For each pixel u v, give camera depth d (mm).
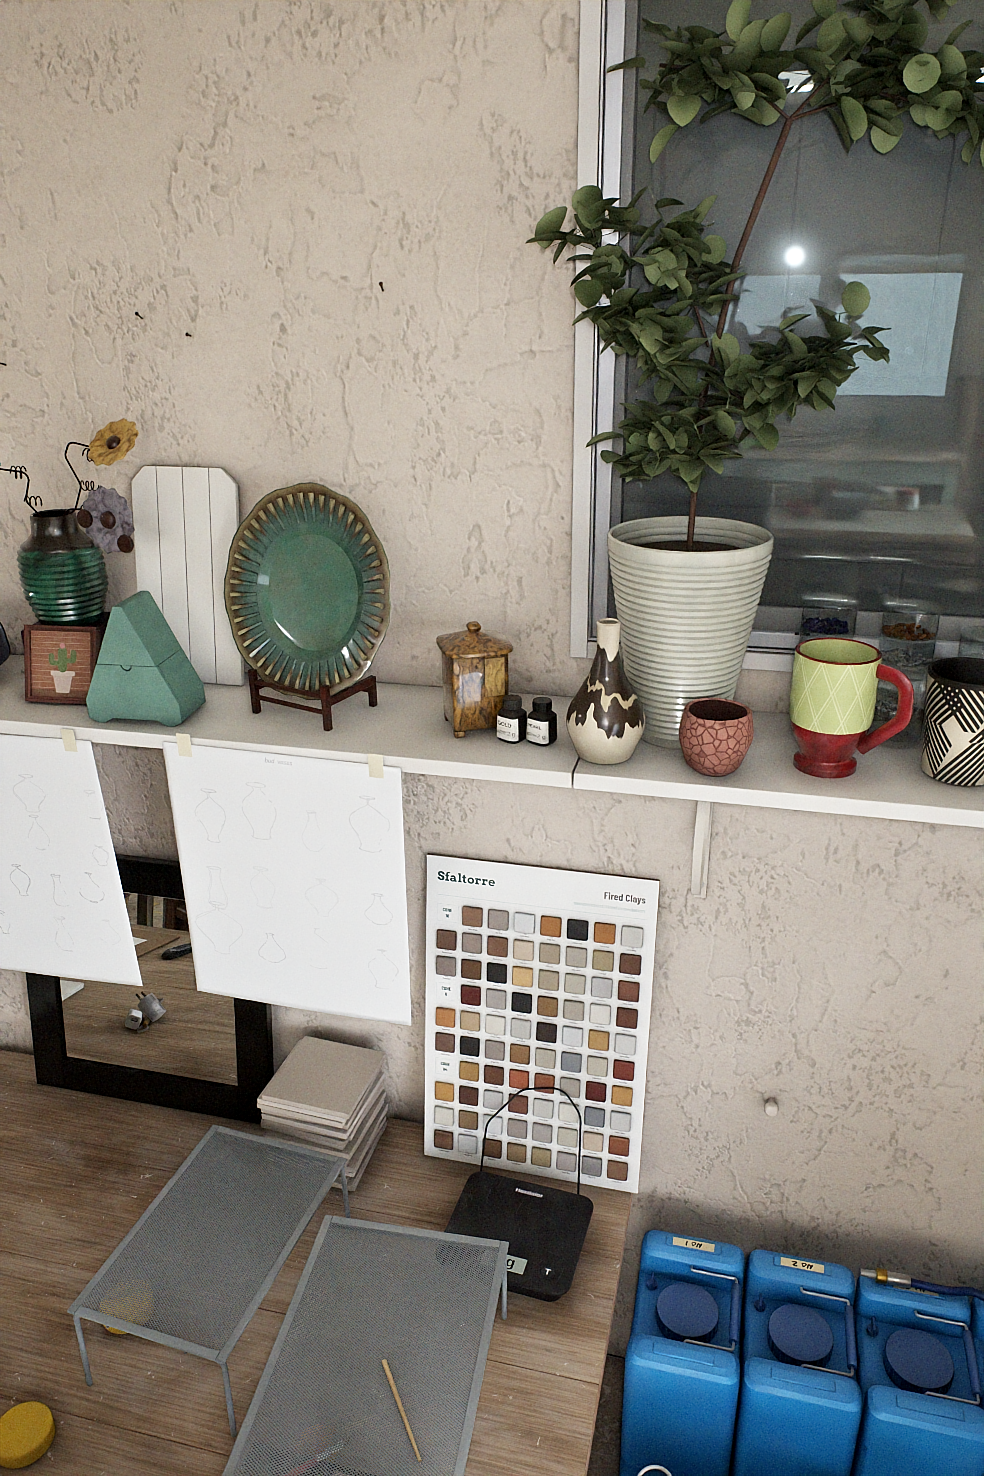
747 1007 1515
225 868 1344
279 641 1340
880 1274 1485
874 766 1179
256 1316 1410
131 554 1468
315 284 1262
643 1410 1429
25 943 1485
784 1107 1568
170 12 1183
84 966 1475
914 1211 1586
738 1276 1531
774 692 1323
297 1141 1584
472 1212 1512
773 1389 1362
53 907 1444
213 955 1409
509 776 1195
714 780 1153
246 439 1361
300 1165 1473
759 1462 1415
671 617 1140
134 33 1201
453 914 1548
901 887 1385
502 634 1282
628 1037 1521
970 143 952
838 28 939
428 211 1199
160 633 1314
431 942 1568
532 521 1311
